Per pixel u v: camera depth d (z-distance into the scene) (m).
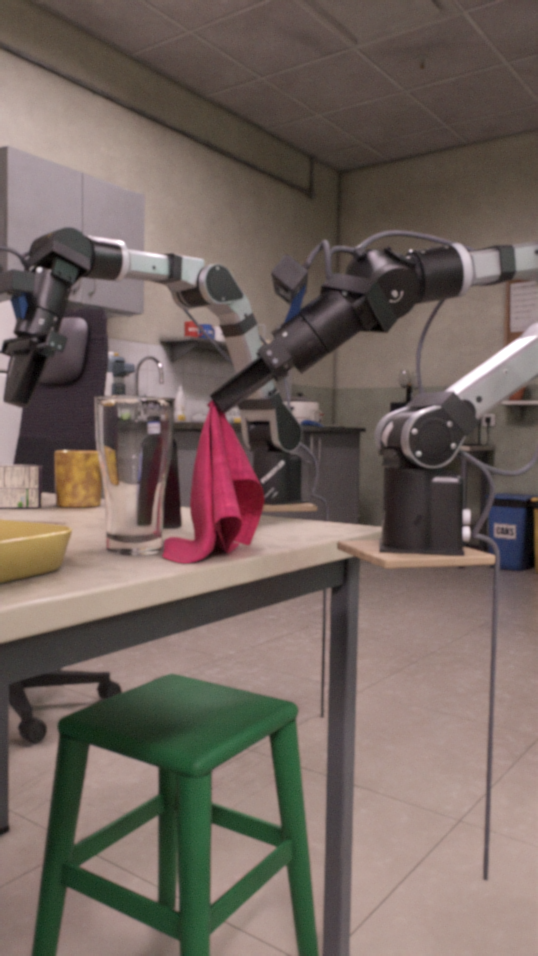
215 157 4.683
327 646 3.086
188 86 4.427
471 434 5.120
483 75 4.233
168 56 4.083
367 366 5.772
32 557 0.682
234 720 1.114
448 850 1.592
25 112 3.579
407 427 0.791
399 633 3.306
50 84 3.684
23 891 1.425
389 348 5.656
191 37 3.880
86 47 3.847
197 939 0.970
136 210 3.773
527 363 0.838
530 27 3.725
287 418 1.303
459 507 0.808
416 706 2.427
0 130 3.477
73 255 1.014
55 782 1.112
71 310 2.444
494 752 2.087
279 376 0.795
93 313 2.350
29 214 3.274
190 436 3.764
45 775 1.900
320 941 1.301
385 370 5.682
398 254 0.818
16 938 1.294
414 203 5.495
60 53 3.722
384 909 1.391
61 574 0.711
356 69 4.189
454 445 0.798
